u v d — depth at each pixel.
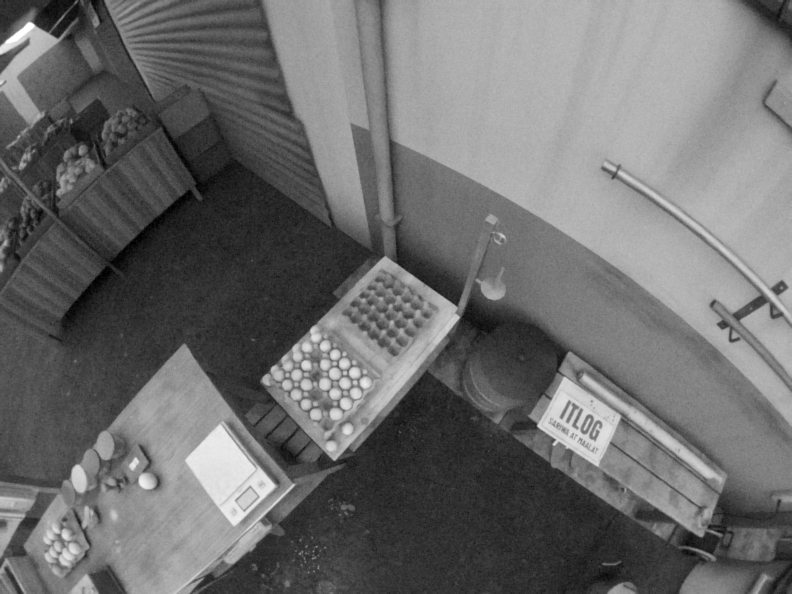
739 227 0.373
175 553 0.467
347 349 1.074
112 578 0.378
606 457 0.851
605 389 0.934
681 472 0.752
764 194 0.293
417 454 1.298
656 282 0.632
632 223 0.593
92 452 0.532
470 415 1.372
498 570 0.978
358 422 1.008
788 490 0.392
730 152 0.316
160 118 1.688
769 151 0.246
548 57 0.473
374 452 1.313
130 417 0.644
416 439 1.334
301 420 1.017
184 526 0.509
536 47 0.473
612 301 0.796
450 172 0.933
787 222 0.270
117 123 1.617
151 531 0.489
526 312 1.175
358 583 0.988
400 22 0.621
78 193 1.346
